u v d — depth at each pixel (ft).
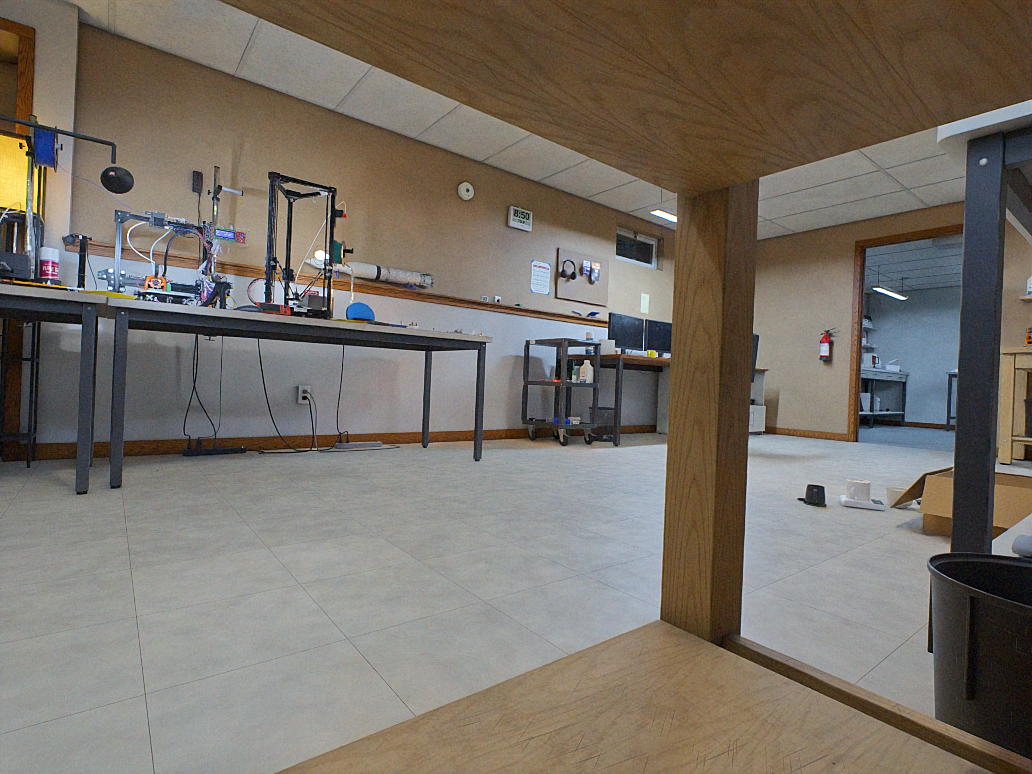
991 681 1.661
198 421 9.937
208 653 2.941
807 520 6.585
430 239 13.419
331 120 11.805
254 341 10.499
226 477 7.778
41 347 8.548
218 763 2.123
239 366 10.344
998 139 2.298
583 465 10.317
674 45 1.153
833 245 18.451
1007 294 14.832
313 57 9.871
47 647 2.936
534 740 1.376
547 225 15.844
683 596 2.048
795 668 1.790
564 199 16.246
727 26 1.086
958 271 24.342
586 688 1.621
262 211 10.977
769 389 20.074
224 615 3.404
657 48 1.166
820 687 1.723
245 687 2.639
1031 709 1.577
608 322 15.768
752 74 1.247
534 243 15.549
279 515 5.832
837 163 13.490
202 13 8.774
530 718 1.465
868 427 26.553
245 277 10.369
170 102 9.944
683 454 2.068
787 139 1.560
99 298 6.380
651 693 1.608
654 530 5.840
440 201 13.569
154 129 9.802
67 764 2.085
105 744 2.203
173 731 2.299
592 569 4.527
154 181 9.822
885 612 3.874
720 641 1.999
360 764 1.266
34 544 4.587
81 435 6.384
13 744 2.182
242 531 5.198
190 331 9.122
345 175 12.032
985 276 2.318
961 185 14.559
